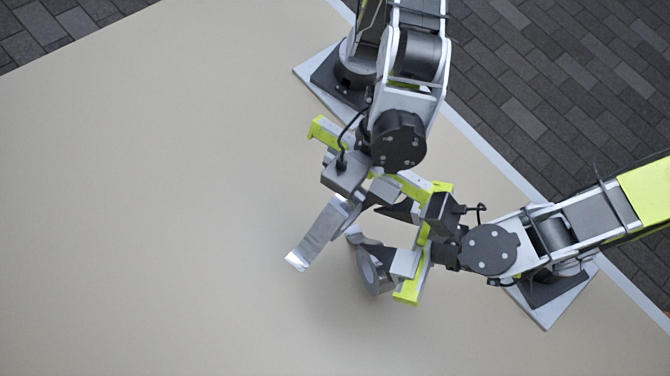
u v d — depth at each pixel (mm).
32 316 814
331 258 948
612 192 644
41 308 821
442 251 684
